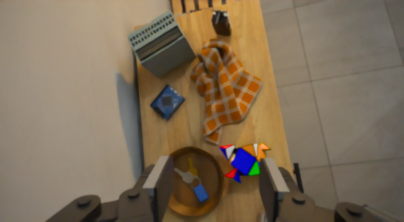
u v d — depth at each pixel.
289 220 0.083
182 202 0.521
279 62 1.337
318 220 0.090
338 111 1.232
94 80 0.447
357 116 1.210
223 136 0.532
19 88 0.294
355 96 1.228
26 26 0.319
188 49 0.532
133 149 0.552
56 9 0.379
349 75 1.251
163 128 0.565
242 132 0.525
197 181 0.522
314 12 1.343
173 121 0.562
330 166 1.198
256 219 0.490
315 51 1.307
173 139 0.555
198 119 0.551
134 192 0.098
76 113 0.386
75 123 0.380
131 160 0.534
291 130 1.264
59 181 0.331
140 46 0.499
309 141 1.237
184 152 0.533
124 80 0.563
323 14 1.331
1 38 0.282
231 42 0.566
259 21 0.560
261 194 0.133
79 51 0.418
